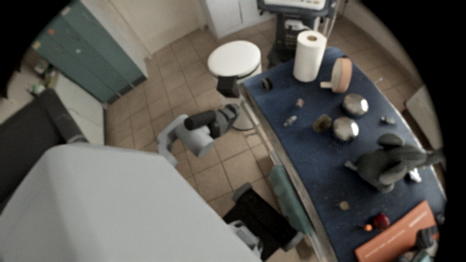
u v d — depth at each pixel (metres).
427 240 0.324
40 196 0.057
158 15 1.774
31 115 0.106
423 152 0.316
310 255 1.165
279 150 0.717
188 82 1.900
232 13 1.650
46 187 0.057
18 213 0.057
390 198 0.492
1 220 0.058
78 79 1.672
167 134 0.422
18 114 0.102
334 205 0.556
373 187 0.522
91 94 2.016
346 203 0.537
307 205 0.636
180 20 1.954
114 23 1.576
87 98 1.884
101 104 2.156
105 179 0.069
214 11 1.576
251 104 0.807
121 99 2.224
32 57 1.358
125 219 0.060
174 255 0.058
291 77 0.716
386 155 0.408
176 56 2.106
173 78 1.996
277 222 1.120
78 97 1.718
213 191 1.502
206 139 0.420
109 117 2.208
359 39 1.398
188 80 1.909
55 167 0.061
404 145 0.353
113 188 0.067
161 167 0.091
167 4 1.680
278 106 0.702
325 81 0.664
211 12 1.579
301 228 0.628
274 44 1.503
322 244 0.570
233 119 0.544
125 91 2.188
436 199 0.416
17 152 0.100
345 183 0.559
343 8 1.372
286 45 1.359
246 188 1.236
